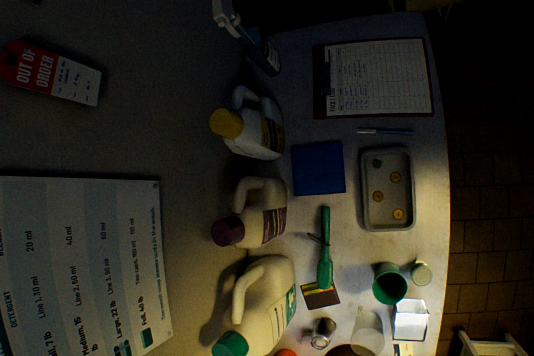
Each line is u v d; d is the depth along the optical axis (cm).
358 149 58.1
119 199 31.4
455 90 120.1
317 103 61.6
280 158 65.7
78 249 24.7
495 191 111.9
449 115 122.2
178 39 43.1
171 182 43.0
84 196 26.1
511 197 107.8
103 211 28.8
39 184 20.3
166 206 41.6
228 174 62.2
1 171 16.5
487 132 113.4
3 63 14.8
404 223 53.3
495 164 111.9
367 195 56.5
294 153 62.6
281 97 65.7
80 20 23.4
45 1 18.1
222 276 57.3
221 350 37.9
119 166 32.3
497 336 106.2
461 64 117.5
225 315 46.1
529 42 96.1
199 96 50.8
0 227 15.8
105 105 29.4
